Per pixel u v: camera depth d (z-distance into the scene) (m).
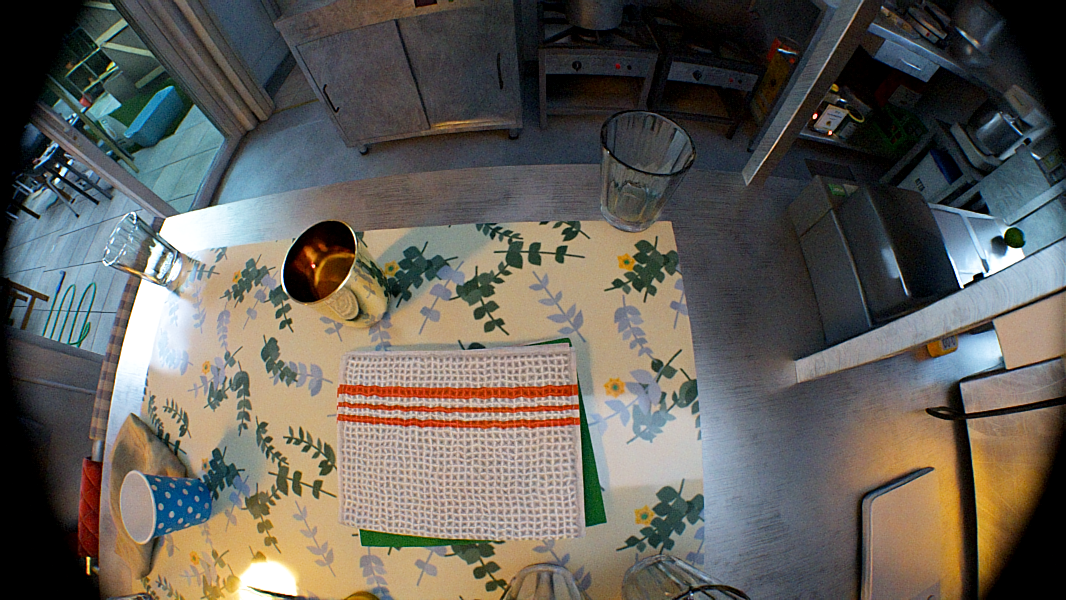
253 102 1.699
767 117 1.379
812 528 0.247
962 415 0.193
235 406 0.302
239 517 0.253
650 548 0.256
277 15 1.952
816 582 0.222
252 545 0.242
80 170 2.091
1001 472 0.183
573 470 0.276
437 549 0.258
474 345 0.332
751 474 0.277
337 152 1.664
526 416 0.295
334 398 0.311
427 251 0.372
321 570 0.240
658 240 0.373
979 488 0.207
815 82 0.242
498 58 1.155
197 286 0.363
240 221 0.403
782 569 0.234
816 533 0.244
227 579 0.220
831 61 0.216
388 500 0.264
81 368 0.711
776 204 0.395
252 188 1.610
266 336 0.335
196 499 0.235
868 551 0.215
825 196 0.314
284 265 0.256
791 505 0.260
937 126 1.026
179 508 0.206
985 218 0.404
